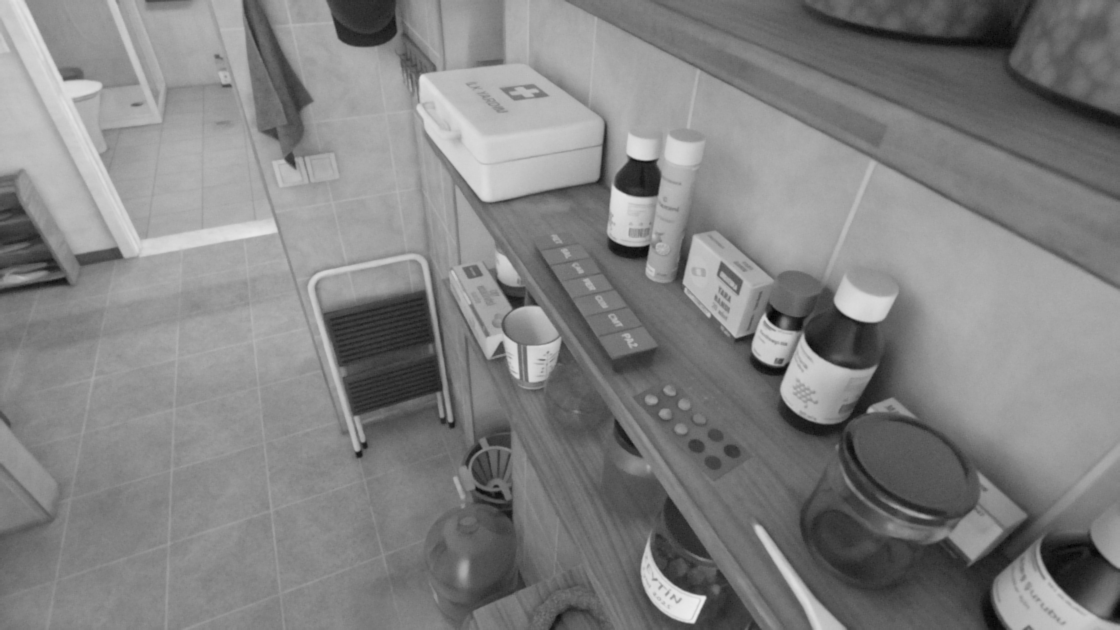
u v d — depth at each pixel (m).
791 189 0.454
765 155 0.470
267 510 2.086
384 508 2.116
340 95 1.585
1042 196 0.153
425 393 2.250
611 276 0.573
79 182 2.910
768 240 0.491
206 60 5.249
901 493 0.288
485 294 0.905
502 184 0.662
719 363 0.485
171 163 4.122
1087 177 0.150
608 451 0.744
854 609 0.331
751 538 0.363
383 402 2.186
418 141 1.727
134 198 3.725
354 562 1.955
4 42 2.463
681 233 0.536
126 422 2.353
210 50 5.217
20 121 2.658
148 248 3.294
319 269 1.876
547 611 0.866
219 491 2.134
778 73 0.224
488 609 0.886
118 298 2.951
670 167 0.495
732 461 0.407
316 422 2.404
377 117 1.664
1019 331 0.325
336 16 1.407
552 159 0.673
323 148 1.652
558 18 0.735
